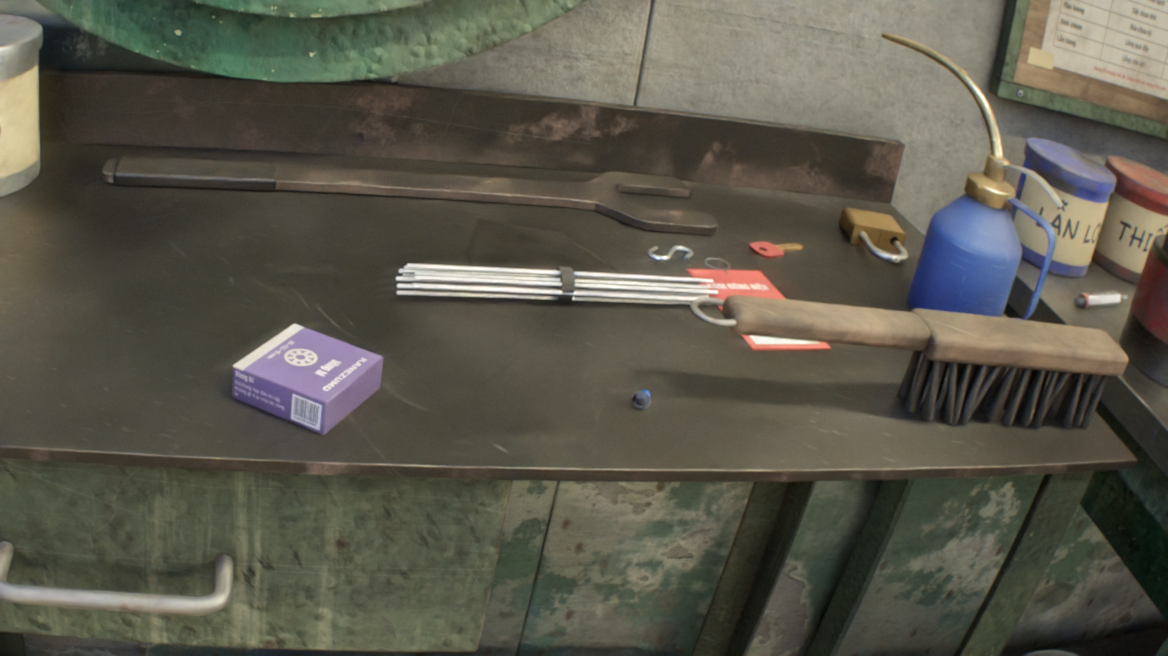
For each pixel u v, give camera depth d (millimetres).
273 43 800
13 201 755
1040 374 586
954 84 925
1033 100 915
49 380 559
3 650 1123
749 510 1095
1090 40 887
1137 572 756
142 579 580
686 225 811
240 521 564
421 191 816
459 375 604
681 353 649
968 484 1179
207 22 789
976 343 568
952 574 1257
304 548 576
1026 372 585
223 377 579
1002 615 666
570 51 894
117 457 513
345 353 573
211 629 602
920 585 1258
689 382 620
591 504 1135
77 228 724
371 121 875
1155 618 1400
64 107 848
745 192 914
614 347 648
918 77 920
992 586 709
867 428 591
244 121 867
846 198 937
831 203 919
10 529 558
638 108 888
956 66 685
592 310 688
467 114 877
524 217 809
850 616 1221
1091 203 834
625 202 836
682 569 1195
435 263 725
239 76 809
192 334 615
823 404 611
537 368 618
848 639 1293
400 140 885
